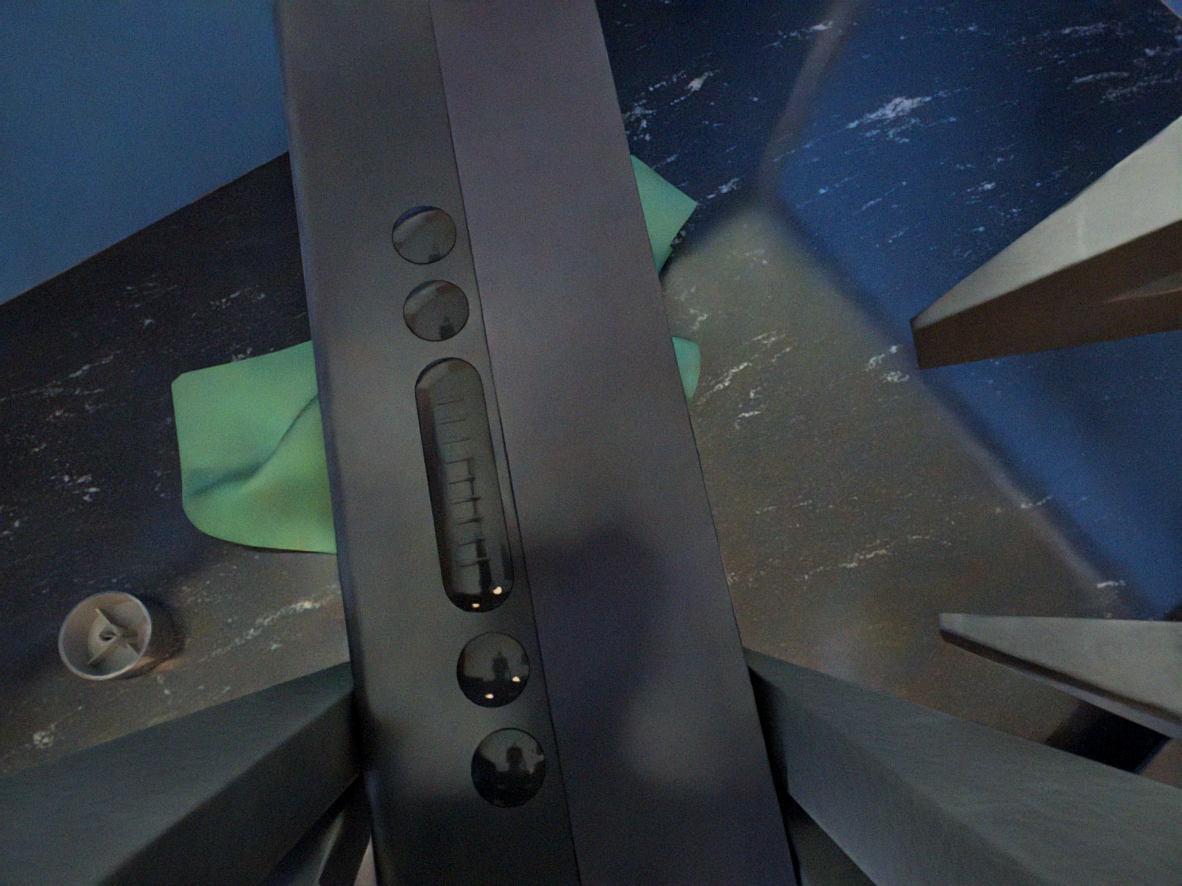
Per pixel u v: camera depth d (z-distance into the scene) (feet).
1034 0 1.994
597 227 0.271
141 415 1.477
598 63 0.286
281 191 1.642
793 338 1.649
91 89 1.283
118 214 1.520
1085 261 0.231
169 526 1.422
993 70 1.914
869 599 1.499
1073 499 1.598
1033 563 1.550
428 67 0.284
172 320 1.538
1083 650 0.204
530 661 0.237
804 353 1.641
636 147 1.755
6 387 1.470
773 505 1.537
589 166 0.276
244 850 0.174
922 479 1.581
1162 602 1.550
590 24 0.289
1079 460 1.625
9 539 1.391
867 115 1.839
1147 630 0.195
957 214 1.779
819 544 1.522
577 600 0.242
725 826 0.228
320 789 0.217
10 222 1.384
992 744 0.187
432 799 0.228
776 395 1.607
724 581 0.244
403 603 0.240
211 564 1.409
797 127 1.811
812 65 1.868
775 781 0.251
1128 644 0.197
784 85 1.843
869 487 1.566
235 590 1.400
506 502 0.248
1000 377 1.666
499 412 0.255
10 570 1.376
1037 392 1.663
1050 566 1.551
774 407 1.599
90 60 1.243
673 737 0.233
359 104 0.280
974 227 1.773
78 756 0.176
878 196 1.774
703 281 1.670
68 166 1.368
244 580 1.406
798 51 1.877
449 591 0.241
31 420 1.456
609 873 0.224
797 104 1.830
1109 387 1.683
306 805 0.207
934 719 0.207
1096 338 0.276
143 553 1.404
